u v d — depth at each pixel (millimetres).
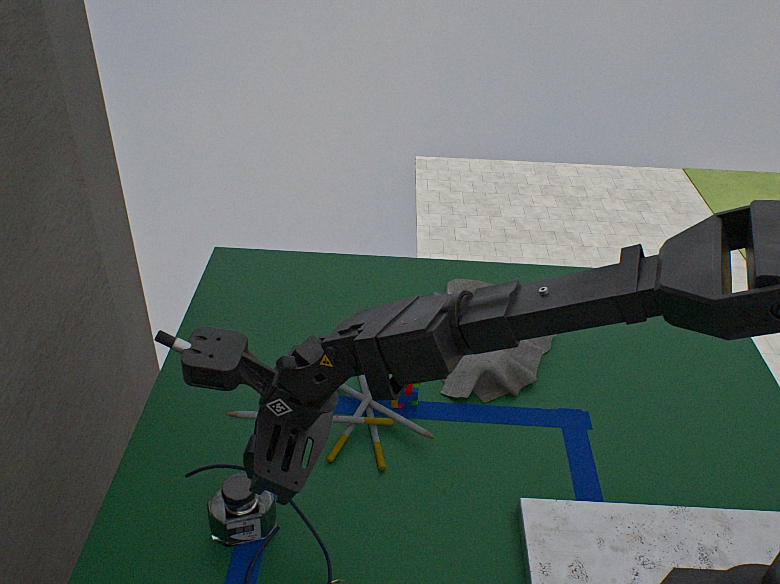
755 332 374
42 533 1128
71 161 1173
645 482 807
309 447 828
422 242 8147
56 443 1165
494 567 712
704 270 397
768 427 884
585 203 9064
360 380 913
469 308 490
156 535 725
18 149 1003
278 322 1012
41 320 1095
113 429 1414
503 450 837
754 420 893
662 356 986
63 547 1207
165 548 714
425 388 916
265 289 1074
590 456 834
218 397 887
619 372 956
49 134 1093
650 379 947
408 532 741
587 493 791
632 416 890
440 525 749
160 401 878
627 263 444
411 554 720
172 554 709
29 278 1052
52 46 1089
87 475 1296
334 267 1129
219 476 789
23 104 1011
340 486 785
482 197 9077
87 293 1261
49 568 1158
